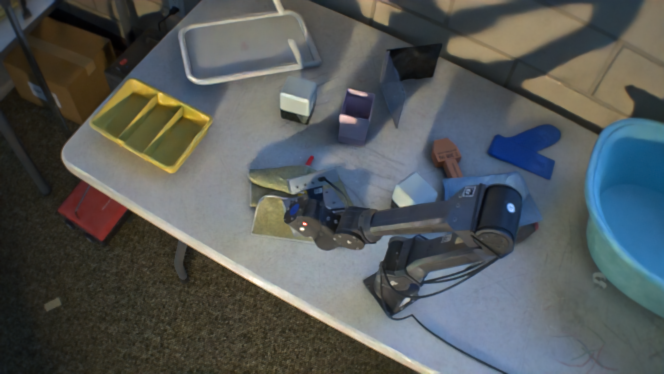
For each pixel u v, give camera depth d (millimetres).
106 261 1959
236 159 1323
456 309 1167
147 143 1329
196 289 1929
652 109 1294
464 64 1537
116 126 1350
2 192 2069
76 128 2234
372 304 1166
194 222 1238
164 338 1836
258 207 1248
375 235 972
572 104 1433
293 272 1193
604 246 1132
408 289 1095
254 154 1332
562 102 1448
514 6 1303
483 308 1170
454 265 957
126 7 1994
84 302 1877
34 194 2074
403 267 1022
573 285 1202
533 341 1136
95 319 1850
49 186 2079
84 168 1292
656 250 1246
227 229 1234
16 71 2110
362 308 1161
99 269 1942
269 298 1928
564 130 1415
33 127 2228
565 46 1310
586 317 1165
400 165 1336
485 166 1346
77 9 2369
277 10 1572
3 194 2065
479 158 1357
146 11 2115
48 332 1812
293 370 1809
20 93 2271
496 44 1424
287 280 1184
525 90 1488
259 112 1392
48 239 1985
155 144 1308
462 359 1114
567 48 1311
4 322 1814
